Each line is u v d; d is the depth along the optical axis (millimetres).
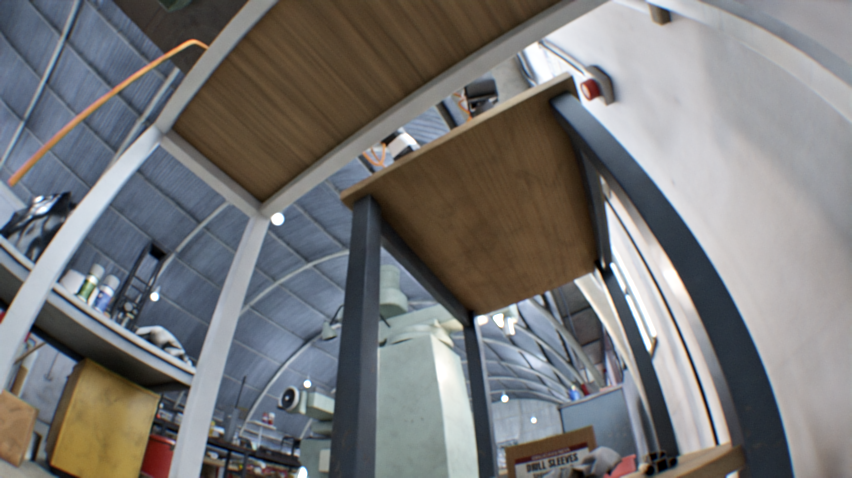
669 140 551
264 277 8309
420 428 1501
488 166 580
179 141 595
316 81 532
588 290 1392
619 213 1228
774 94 185
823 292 149
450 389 1696
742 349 142
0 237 779
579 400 2024
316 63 510
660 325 1059
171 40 598
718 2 178
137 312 2864
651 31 415
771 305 289
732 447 116
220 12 566
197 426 385
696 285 201
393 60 503
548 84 470
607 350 4009
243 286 580
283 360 9883
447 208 653
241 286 576
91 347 1351
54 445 876
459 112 2007
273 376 9852
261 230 682
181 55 625
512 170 582
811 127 135
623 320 613
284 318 9235
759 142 251
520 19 436
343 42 484
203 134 604
